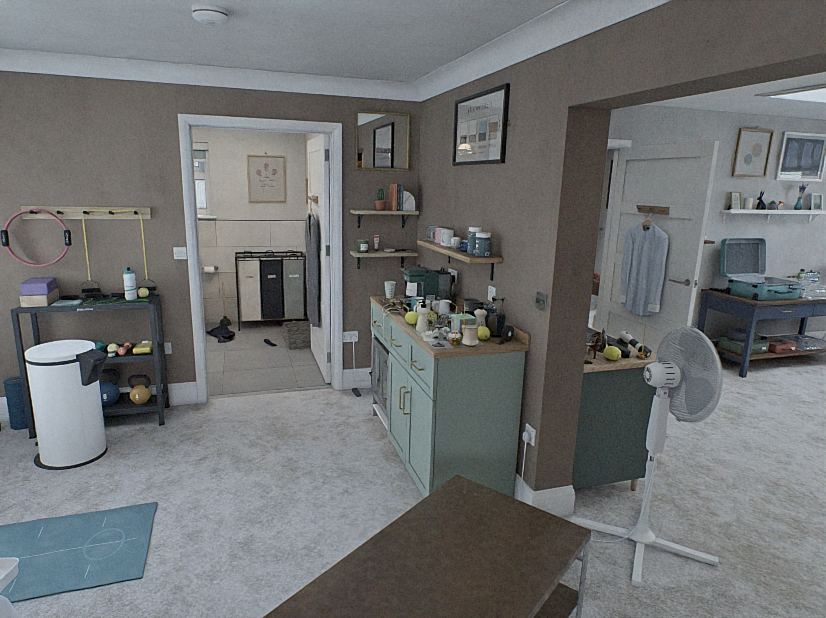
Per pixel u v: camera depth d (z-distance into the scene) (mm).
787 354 5128
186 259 3838
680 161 4070
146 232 3720
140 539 2534
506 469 2832
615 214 4784
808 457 3500
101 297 3625
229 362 4990
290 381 4565
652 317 4410
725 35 1555
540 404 2626
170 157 3659
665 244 4174
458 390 2632
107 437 3514
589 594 2276
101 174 3558
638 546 2527
